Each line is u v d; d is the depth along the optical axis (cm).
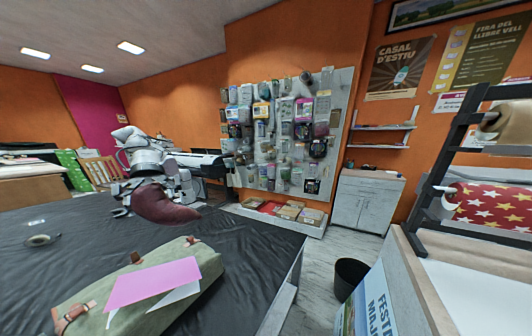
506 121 33.6
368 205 159.2
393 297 48.6
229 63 178.6
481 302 33.4
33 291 49.8
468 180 101.0
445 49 128.8
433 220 42.8
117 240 74.9
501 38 115.3
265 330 70.5
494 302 33.4
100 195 133.5
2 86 263.9
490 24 115.3
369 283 67.9
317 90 145.4
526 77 116.3
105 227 85.7
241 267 59.7
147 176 39.6
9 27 172.0
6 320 41.8
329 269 126.0
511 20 111.0
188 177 106.9
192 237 55.1
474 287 36.8
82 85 322.4
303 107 144.6
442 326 29.0
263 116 164.8
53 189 146.6
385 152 172.8
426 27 129.4
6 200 127.1
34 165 168.7
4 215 98.0
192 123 295.8
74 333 30.5
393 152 169.5
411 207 180.1
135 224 89.0
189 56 229.6
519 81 118.2
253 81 173.2
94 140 352.4
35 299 47.3
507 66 118.3
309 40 137.1
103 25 167.8
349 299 82.3
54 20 161.2
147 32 178.3
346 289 90.9
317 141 141.5
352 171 171.9
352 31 122.6
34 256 64.4
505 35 114.1
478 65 124.2
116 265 60.2
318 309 96.2
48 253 66.2
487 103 128.9
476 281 38.4
